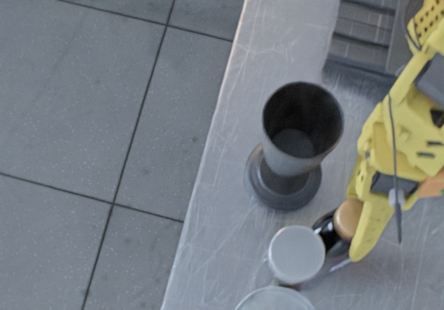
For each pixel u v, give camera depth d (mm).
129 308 1630
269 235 813
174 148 1727
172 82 1769
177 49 1791
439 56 579
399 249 812
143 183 1704
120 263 1655
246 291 796
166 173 1712
